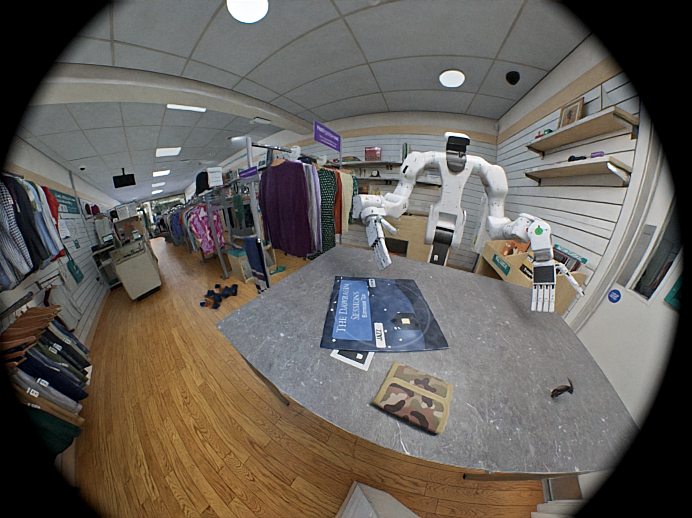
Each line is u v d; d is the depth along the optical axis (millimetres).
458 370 225
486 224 602
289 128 2131
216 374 806
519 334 251
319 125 1078
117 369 452
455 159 546
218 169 1591
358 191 2537
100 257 1181
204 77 595
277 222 1064
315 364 274
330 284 542
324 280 566
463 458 84
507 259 746
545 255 238
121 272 1027
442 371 233
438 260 835
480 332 298
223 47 373
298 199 885
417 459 382
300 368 264
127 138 782
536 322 262
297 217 947
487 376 191
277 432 549
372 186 2425
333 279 572
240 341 308
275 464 384
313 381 241
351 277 576
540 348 186
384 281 547
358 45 561
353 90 1263
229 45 376
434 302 433
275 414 647
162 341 905
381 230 479
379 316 391
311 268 651
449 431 129
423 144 1740
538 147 464
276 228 1099
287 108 1633
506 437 79
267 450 445
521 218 326
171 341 941
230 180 3859
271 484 285
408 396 188
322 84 1142
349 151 2318
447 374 224
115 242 919
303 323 377
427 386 199
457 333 313
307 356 291
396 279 558
